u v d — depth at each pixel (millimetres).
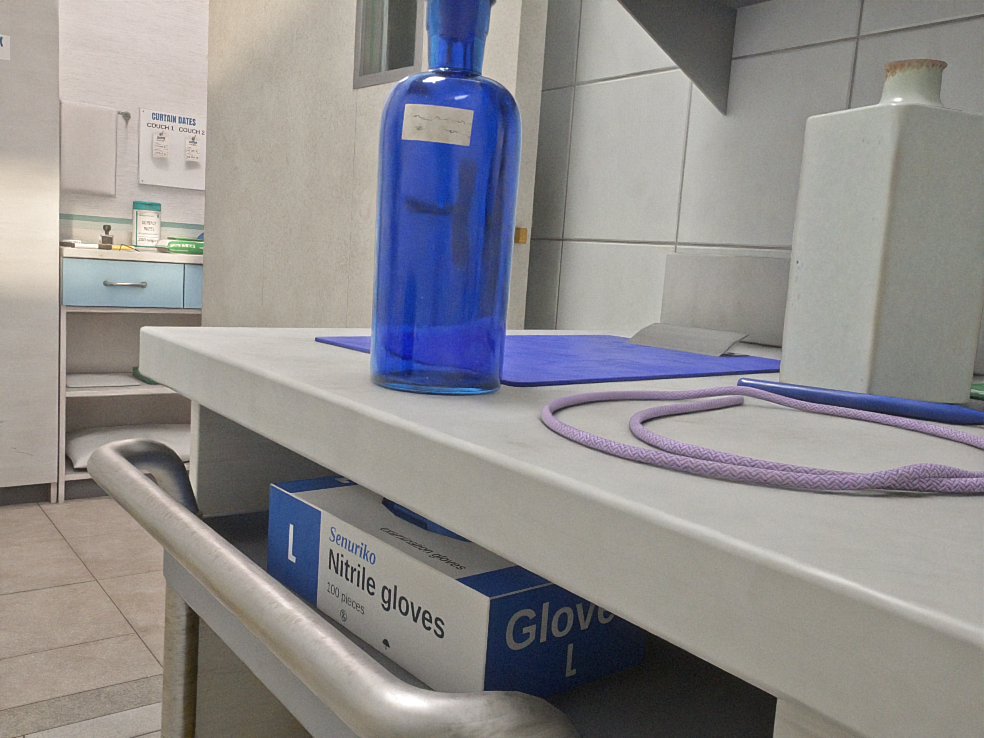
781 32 921
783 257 923
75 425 3595
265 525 708
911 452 388
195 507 656
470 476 341
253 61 1605
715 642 248
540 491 307
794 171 911
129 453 610
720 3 945
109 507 3179
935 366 528
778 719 277
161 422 3795
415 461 372
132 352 3685
